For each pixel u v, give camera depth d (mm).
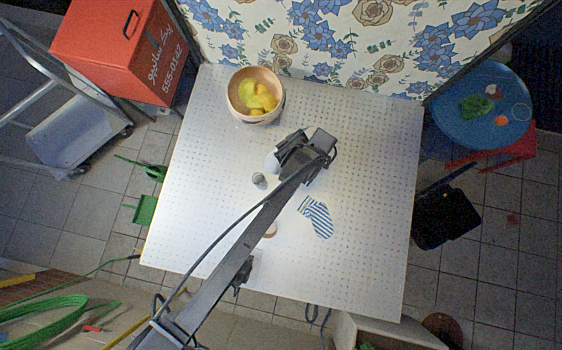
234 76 839
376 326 1307
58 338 1039
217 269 337
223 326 1459
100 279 1697
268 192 890
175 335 289
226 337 1349
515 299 1668
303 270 845
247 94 866
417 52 707
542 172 1830
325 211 870
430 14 582
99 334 1126
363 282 832
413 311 1654
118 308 1383
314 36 730
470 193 1802
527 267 1704
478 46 642
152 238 861
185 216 875
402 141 925
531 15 522
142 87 1220
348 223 869
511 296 1670
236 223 357
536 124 1739
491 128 1133
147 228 1759
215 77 977
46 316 1165
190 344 1211
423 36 648
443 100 1159
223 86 969
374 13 611
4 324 1046
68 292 1428
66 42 1073
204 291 323
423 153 1859
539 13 510
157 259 848
